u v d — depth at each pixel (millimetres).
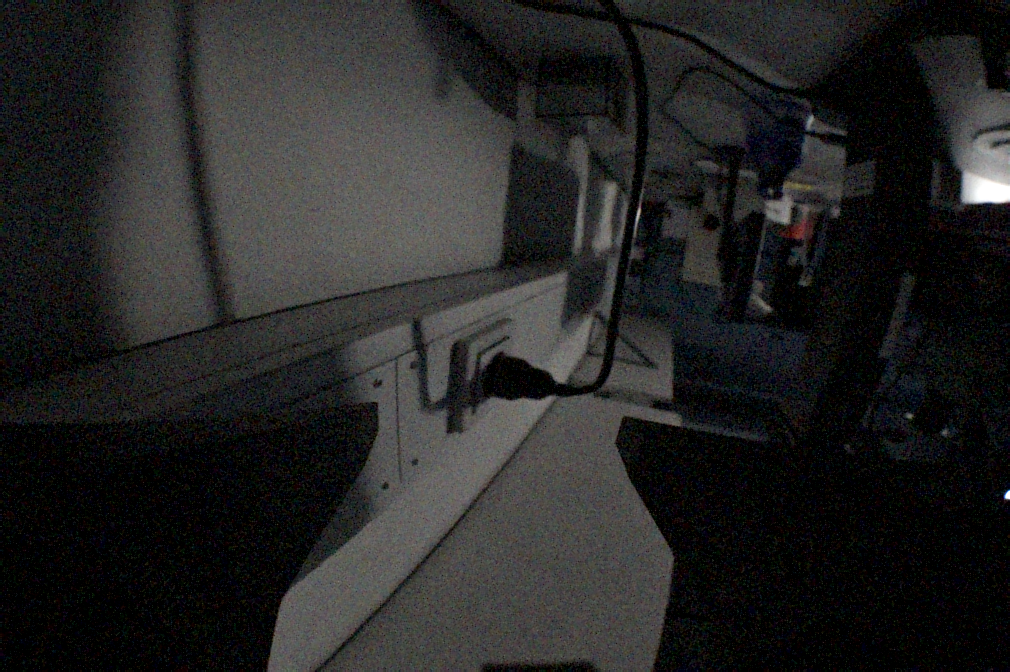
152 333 132
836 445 234
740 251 549
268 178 166
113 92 82
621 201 1376
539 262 542
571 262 589
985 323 148
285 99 155
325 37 156
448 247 346
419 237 302
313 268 213
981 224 1030
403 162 256
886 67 127
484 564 462
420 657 305
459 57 269
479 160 353
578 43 272
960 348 173
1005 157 130
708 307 3286
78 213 90
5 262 68
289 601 232
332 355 146
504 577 440
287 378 127
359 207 232
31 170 67
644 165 183
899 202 166
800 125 296
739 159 558
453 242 351
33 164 67
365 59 188
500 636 344
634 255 1498
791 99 280
